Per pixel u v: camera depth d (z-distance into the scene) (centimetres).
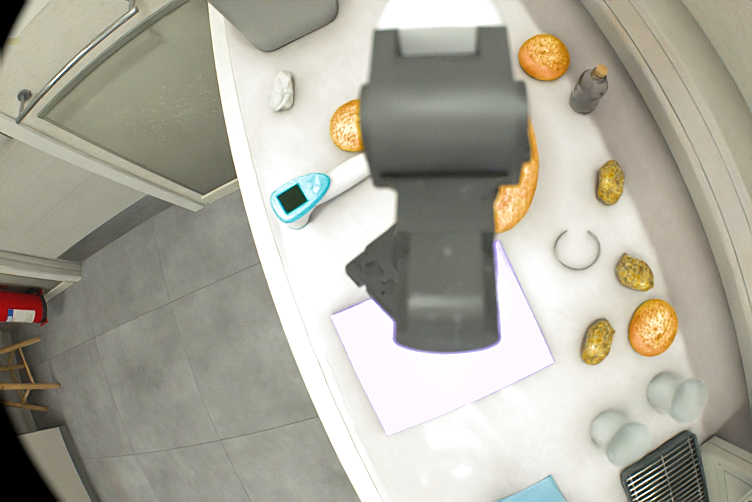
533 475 47.6
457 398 49.1
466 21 19.2
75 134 75.1
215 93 95.1
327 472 134.9
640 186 52.8
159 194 125.9
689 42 35.9
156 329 147.4
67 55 53.3
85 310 151.1
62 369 147.1
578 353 50.0
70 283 151.3
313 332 52.5
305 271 53.8
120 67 67.0
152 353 145.9
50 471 107.2
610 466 46.9
